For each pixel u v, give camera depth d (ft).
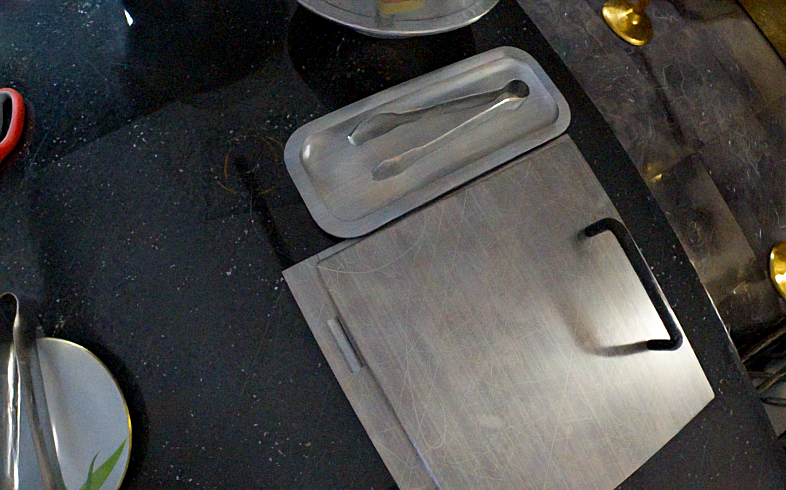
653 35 5.358
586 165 1.124
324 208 0.989
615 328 1.020
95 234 0.934
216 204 0.999
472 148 1.121
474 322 0.972
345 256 0.966
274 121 1.074
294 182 0.994
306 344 0.953
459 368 0.942
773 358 3.712
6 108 0.970
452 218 1.025
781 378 3.194
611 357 1.000
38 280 0.884
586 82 4.963
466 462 0.892
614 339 1.013
